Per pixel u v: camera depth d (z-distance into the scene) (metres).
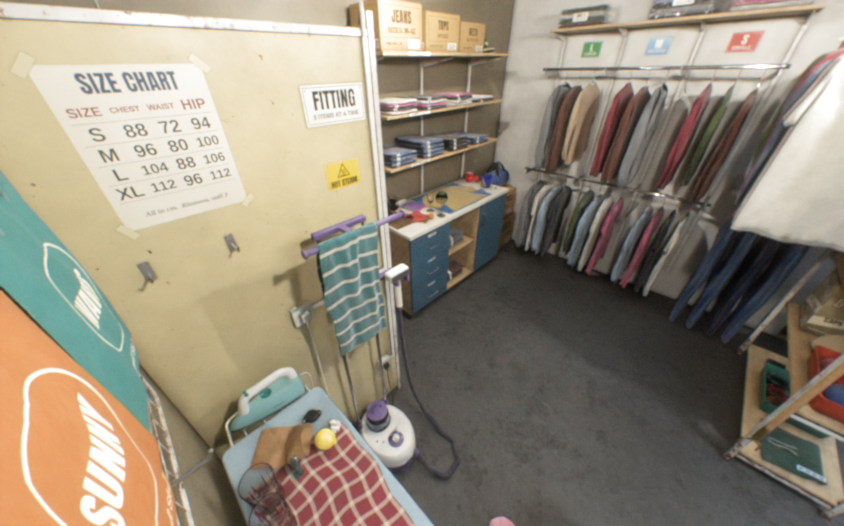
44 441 0.220
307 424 1.039
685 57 2.212
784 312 2.388
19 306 0.428
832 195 1.124
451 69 2.607
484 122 3.240
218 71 0.767
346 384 1.680
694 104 1.959
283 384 1.151
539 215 2.987
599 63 2.579
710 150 2.315
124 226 0.752
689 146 2.341
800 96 1.233
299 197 1.055
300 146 0.989
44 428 0.226
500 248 3.768
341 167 1.126
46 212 0.653
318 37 0.902
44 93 0.592
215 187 0.861
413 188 2.846
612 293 2.991
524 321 2.691
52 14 0.563
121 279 0.790
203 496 0.806
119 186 0.719
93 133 0.657
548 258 3.552
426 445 1.828
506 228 3.669
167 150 0.755
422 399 2.081
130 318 0.838
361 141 1.146
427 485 1.653
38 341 0.283
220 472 1.142
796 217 1.207
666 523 1.496
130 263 0.791
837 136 1.067
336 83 0.993
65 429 0.245
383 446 1.668
